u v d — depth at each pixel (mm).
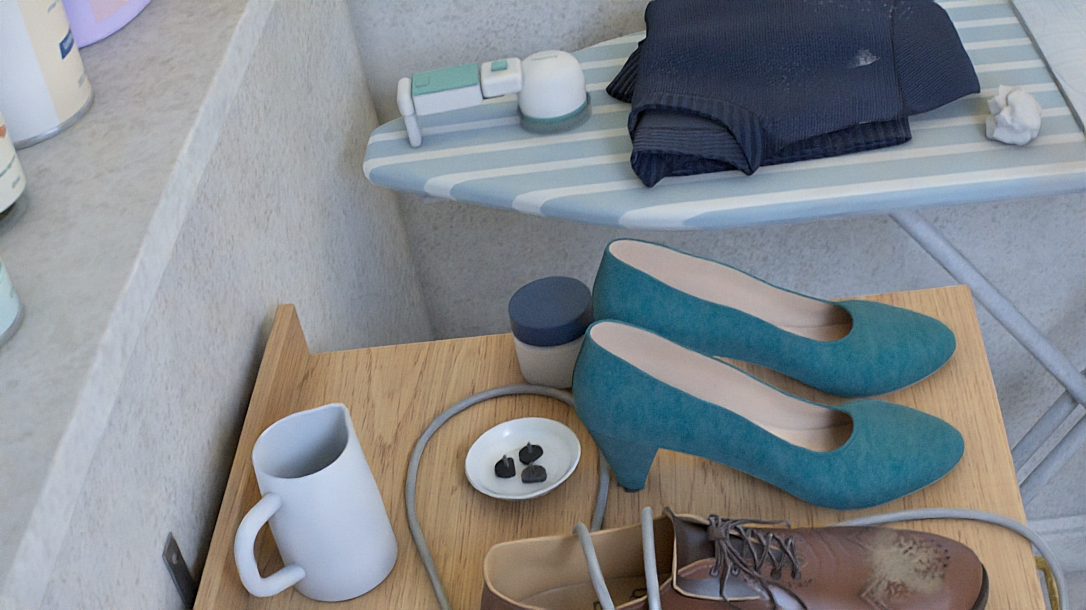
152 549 964
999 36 1402
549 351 1134
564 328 1124
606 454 1035
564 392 1144
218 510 1089
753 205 1258
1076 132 1259
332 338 1423
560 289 1154
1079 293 1764
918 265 1754
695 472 1064
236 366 1160
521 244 1767
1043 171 1225
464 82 1376
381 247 1639
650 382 978
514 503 1071
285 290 1299
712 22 1367
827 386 1088
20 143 647
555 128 1400
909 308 1159
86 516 875
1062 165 1226
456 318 1835
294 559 1009
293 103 1373
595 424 1006
